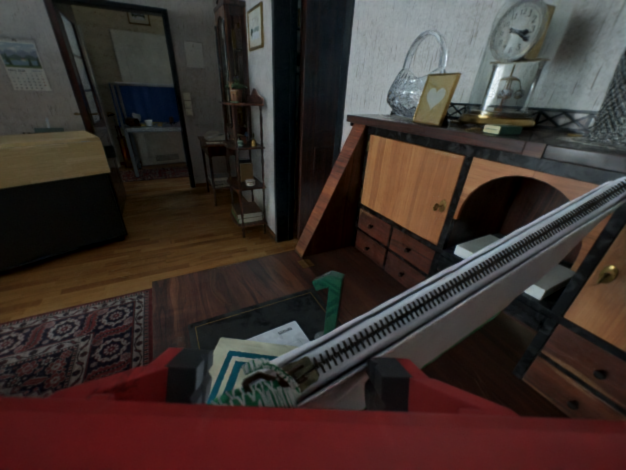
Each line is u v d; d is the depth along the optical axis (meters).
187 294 0.746
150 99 4.410
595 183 0.403
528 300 0.512
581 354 0.457
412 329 0.106
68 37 2.394
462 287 0.115
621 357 0.412
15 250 1.998
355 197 0.918
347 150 0.853
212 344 0.603
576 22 0.572
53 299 1.837
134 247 2.456
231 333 0.632
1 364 1.399
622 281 0.396
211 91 3.534
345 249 0.988
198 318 0.670
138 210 3.179
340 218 0.931
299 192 2.464
